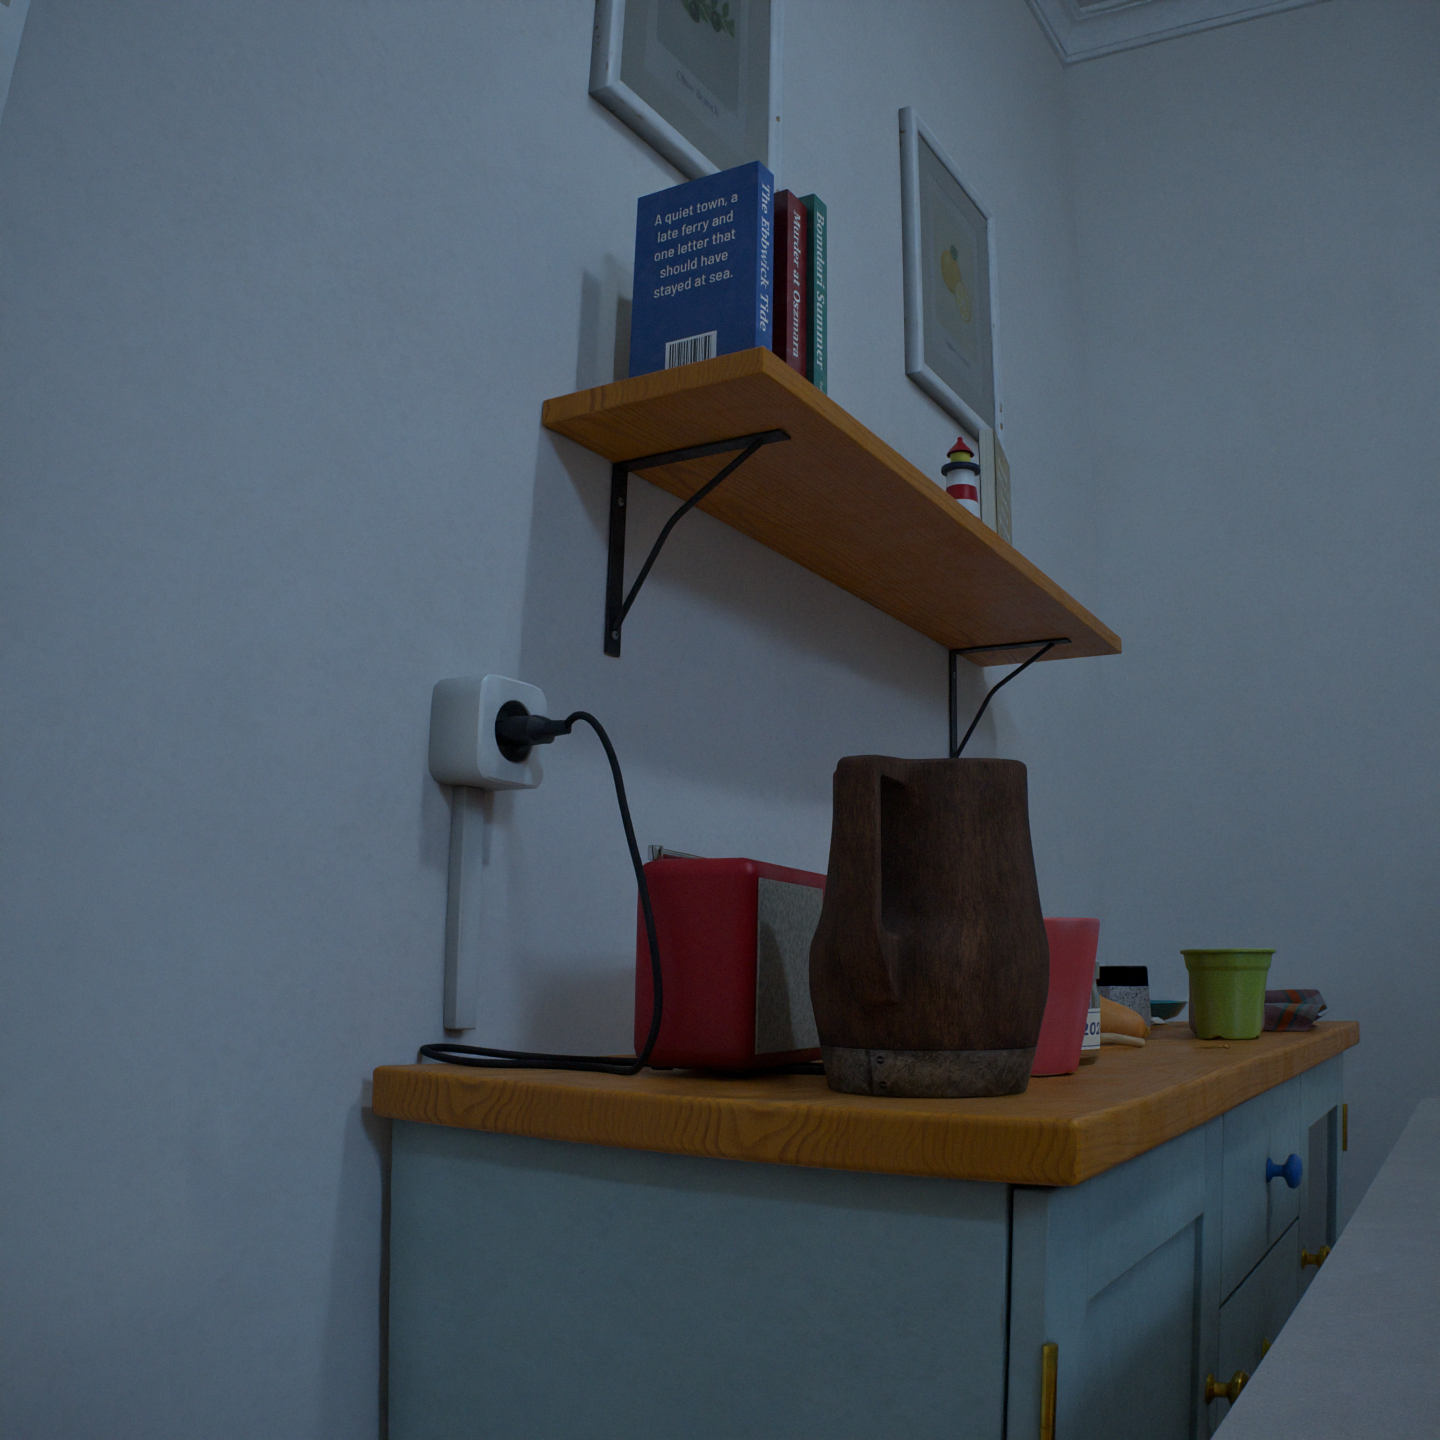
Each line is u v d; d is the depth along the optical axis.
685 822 1.132
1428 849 1.950
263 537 0.765
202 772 0.717
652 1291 0.687
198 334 0.729
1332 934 2.006
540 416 1.000
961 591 1.413
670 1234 0.687
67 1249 0.615
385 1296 0.797
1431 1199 0.694
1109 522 2.303
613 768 0.833
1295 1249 1.249
